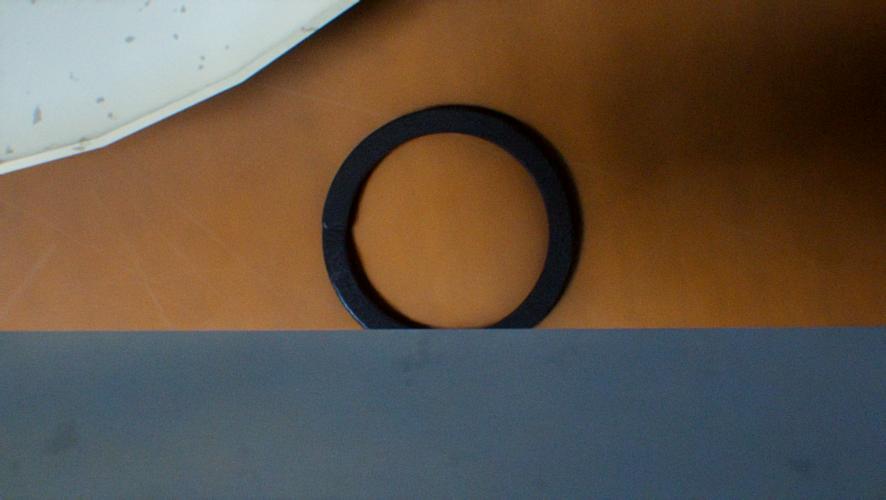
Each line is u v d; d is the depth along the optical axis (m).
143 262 0.301
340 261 0.296
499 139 0.294
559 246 0.293
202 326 0.300
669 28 0.295
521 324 0.294
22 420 0.113
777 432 0.110
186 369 0.123
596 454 0.107
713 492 0.101
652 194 0.295
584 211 0.296
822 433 0.110
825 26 0.293
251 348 0.127
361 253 0.298
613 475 0.104
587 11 0.296
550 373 0.121
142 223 0.301
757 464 0.105
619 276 0.295
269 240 0.300
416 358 0.125
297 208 0.299
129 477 0.104
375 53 0.298
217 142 0.300
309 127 0.299
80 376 0.121
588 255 0.296
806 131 0.293
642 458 0.106
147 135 0.301
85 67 0.280
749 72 0.294
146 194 0.301
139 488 0.102
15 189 0.303
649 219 0.295
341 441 0.109
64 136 0.277
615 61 0.295
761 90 0.294
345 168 0.296
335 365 0.123
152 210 0.301
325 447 0.108
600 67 0.295
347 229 0.299
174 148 0.301
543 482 0.103
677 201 0.295
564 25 0.296
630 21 0.295
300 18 0.274
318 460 0.106
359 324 0.299
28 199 0.303
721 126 0.294
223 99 0.300
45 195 0.302
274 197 0.299
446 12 0.297
